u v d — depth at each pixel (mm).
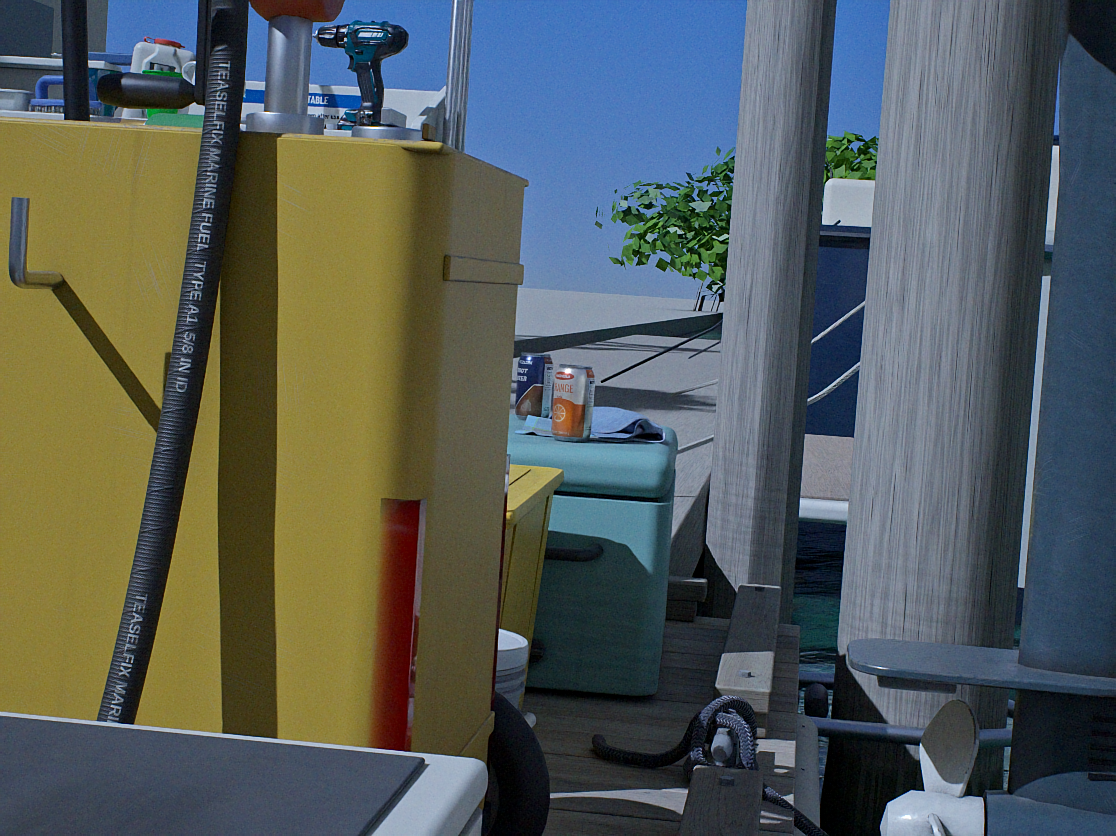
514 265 1860
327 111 4104
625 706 3115
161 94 1672
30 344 1541
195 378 1485
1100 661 1246
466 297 1630
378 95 3640
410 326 1512
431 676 1601
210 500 1530
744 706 2695
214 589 1533
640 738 2906
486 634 1880
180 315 1486
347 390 1511
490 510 1847
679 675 3398
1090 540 1238
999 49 3364
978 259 3386
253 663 1533
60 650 1552
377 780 975
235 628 1533
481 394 1744
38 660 1555
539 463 3119
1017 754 1272
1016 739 1273
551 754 2765
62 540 1547
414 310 1512
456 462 1642
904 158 3436
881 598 3463
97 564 1544
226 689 1537
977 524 3421
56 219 1533
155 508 1478
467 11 3850
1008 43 3366
